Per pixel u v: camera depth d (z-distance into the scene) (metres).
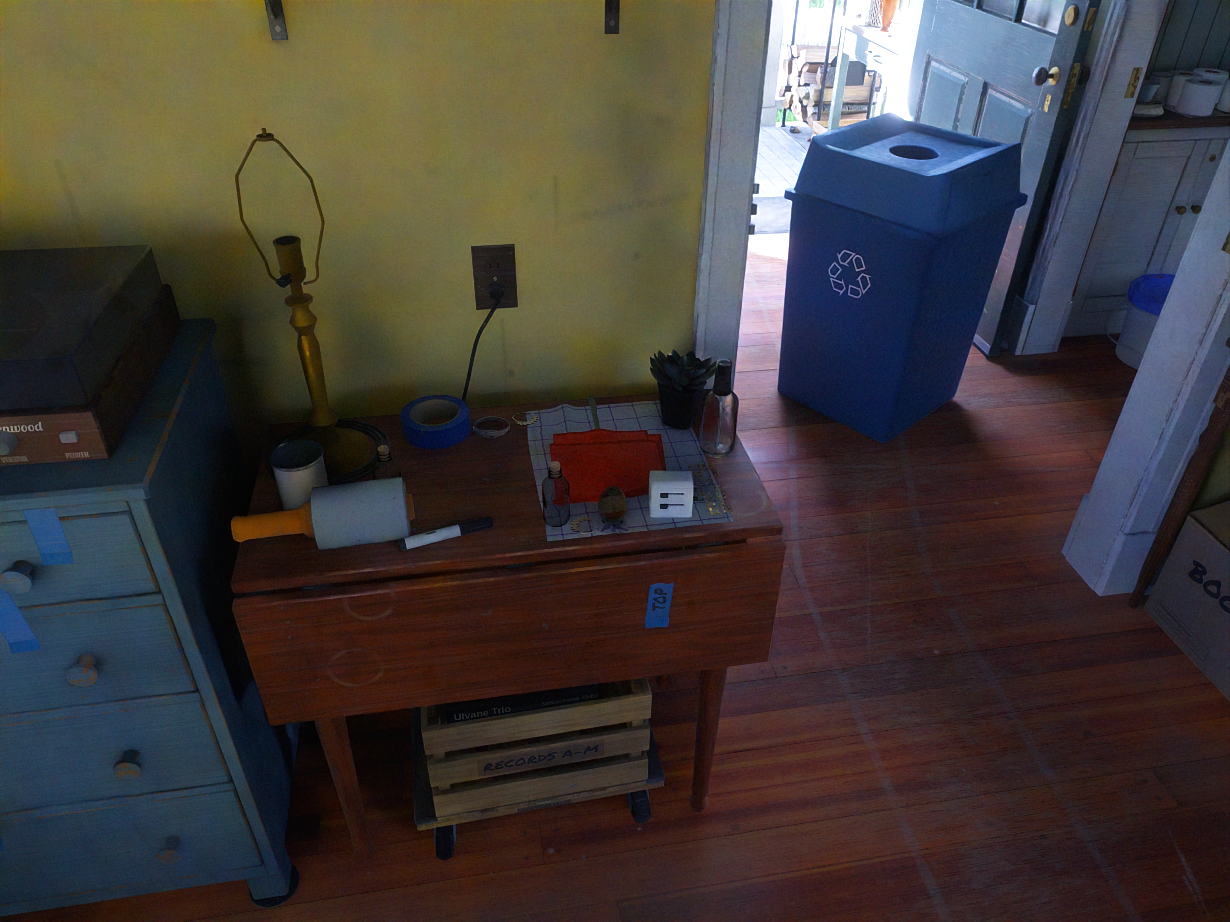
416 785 1.679
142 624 1.214
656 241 1.562
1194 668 2.109
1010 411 3.017
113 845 1.461
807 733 1.943
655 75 1.404
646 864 1.695
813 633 2.182
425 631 1.304
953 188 2.375
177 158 1.351
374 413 1.657
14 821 1.388
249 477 1.617
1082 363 3.292
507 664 1.373
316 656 1.294
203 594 1.299
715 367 1.485
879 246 2.541
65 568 1.142
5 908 1.503
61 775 1.349
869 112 5.207
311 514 1.229
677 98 1.430
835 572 2.359
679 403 1.506
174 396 1.235
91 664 1.223
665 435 1.528
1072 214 3.033
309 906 1.620
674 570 1.322
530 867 1.686
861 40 4.418
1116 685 2.064
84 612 1.187
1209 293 1.869
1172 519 2.099
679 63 1.400
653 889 1.655
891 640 2.167
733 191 1.516
